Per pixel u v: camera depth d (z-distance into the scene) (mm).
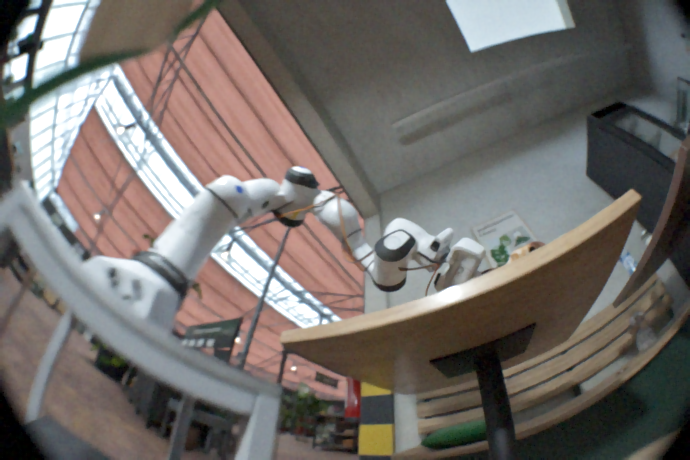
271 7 1596
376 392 1104
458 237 1767
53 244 68
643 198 588
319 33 1824
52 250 66
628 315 480
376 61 2006
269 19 1687
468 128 2376
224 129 3947
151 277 251
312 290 8601
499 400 297
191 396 320
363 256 678
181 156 5254
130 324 113
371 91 2216
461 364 417
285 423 6008
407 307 289
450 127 2396
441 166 2707
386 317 295
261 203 606
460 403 832
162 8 88
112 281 185
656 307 326
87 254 5213
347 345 338
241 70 2874
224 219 412
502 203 1729
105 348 1683
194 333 2649
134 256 269
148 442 505
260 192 604
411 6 1581
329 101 2301
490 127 2328
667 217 142
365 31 1803
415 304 286
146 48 118
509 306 266
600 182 1065
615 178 860
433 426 797
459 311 266
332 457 2236
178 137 4739
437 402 902
